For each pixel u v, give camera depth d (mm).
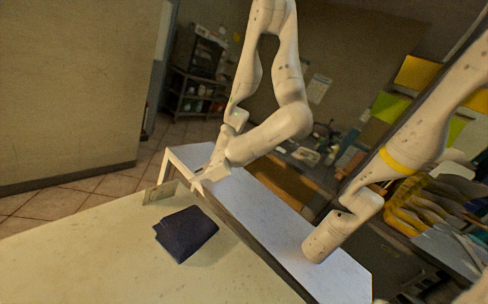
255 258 547
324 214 1348
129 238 453
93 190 1549
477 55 294
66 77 1147
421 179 1143
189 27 2796
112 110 1470
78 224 435
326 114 4189
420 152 388
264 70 4824
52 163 1357
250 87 639
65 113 1246
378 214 1271
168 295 387
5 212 1182
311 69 4197
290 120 375
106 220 468
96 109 1376
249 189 904
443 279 1303
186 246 477
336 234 600
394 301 1328
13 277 325
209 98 3667
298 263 636
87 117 1360
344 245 1345
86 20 1076
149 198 551
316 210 1417
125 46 1292
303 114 365
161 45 1560
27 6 900
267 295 468
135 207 533
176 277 422
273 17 451
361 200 546
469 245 1427
